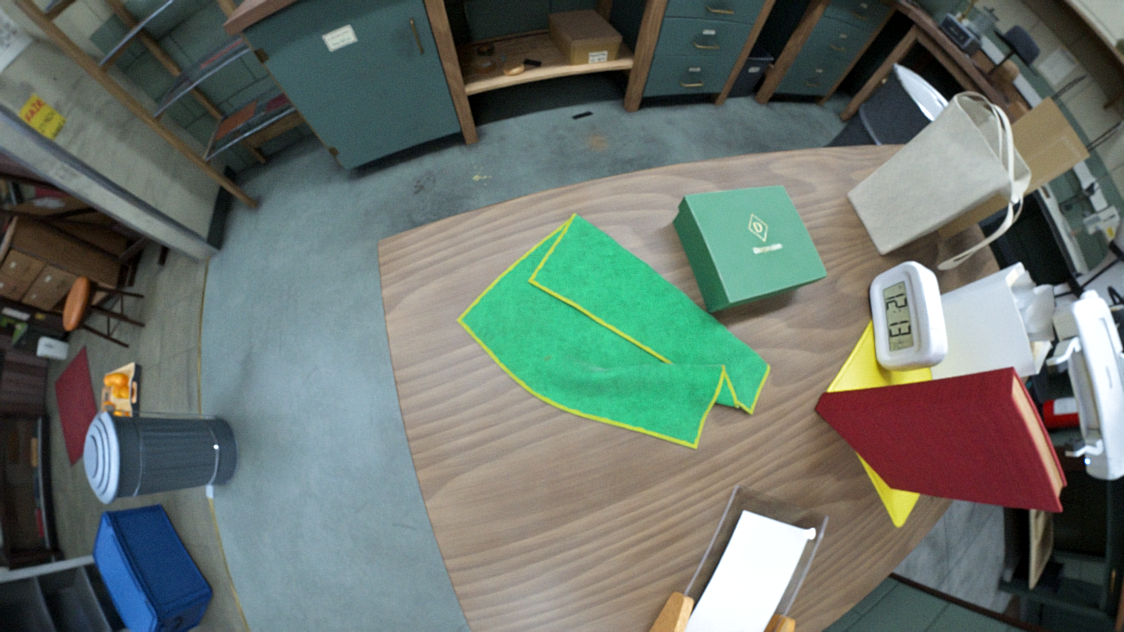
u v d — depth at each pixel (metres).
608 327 0.307
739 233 0.290
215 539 0.790
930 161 0.225
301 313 1.105
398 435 0.978
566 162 1.307
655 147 1.343
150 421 0.600
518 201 0.356
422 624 0.770
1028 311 0.157
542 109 1.416
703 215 0.295
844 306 0.319
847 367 0.294
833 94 1.621
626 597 0.233
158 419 0.645
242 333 1.076
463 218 0.350
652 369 0.280
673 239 0.342
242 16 0.453
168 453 0.607
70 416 0.843
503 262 0.333
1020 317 0.164
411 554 0.854
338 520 0.875
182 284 1.153
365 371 1.041
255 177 1.349
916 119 0.595
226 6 0.472
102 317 1.090
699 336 0.304
